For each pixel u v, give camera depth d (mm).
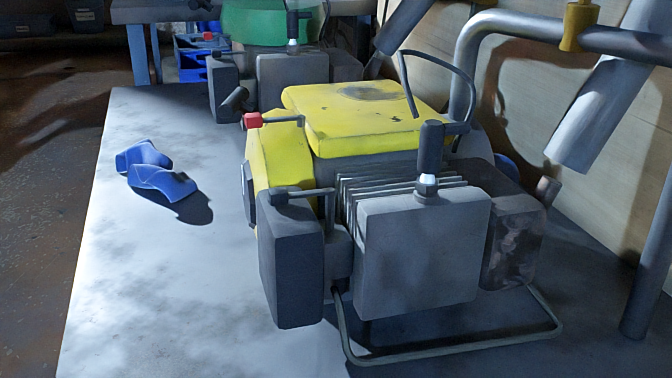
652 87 664
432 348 590
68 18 4604
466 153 676
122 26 4582
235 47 1172
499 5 946
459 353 584
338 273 557
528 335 593
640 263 580
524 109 912
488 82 1006
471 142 682
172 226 801
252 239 774
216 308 642
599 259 743
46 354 1563
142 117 1197
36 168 2630
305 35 1082
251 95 1041
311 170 605
